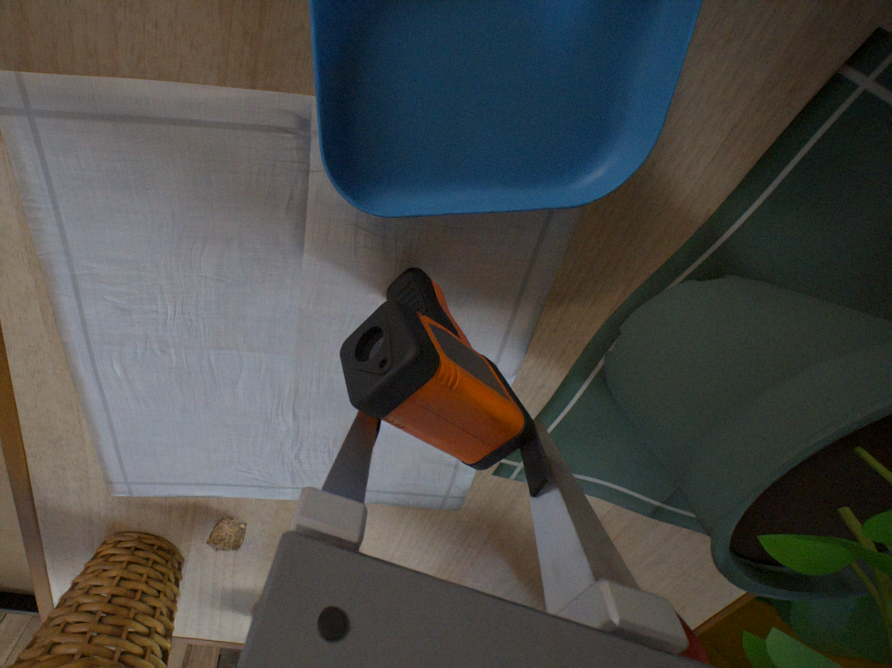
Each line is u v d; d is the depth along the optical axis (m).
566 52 0.208
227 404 0.327
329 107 0.217
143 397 0.323
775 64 0.213
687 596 0.482
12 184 0.241
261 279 0.272
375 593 0.090
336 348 0.300
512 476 0.373
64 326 0.289
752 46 0.209
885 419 0.170
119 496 0.384
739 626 1.502
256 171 0.237
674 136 0.230
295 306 0.282
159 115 0.222
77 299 0.279
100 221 0.252
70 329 0.291
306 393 0.322
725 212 0.251
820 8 0.201
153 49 0.208
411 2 0.197
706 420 0.212
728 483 0.193
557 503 0.141
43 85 0.215
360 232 0.256
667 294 0.274
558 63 0.210
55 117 0.222
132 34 0.204
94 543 0.421
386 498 0.387
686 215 0.252
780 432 0.178
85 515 0.398
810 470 0.185
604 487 0.381
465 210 0.225
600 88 0.216
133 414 0.332
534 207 0.224
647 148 0.210
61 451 0.353
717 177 0.241
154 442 0.348
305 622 0.083
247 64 0.211
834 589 0.221
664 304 0.268
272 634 0.081
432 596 0.092
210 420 0.335
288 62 0.211
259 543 0.423
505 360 0.307
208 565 0.443
